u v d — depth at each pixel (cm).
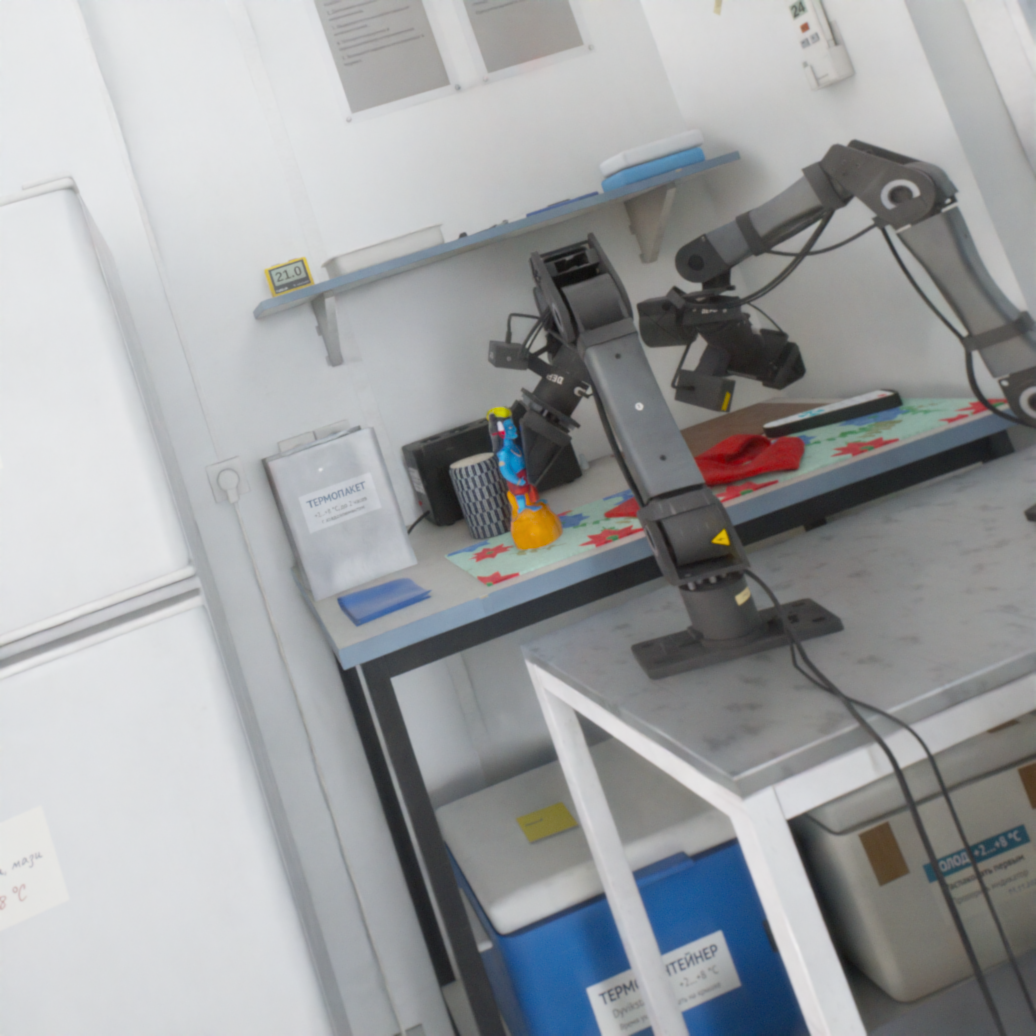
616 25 191.6
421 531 166.5
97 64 178.3
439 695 172.3
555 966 127.4
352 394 177.1
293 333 177.3
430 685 172.3
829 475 126.8
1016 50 129.5
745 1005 129.4
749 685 87.3
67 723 104.2
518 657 174.6
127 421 108.7
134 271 175.5
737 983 129.6
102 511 107.2
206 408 172.8
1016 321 106.5
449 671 172.8
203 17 182.7
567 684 102.4
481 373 180.2
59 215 110.7
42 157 176.2
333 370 177.2
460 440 165.2
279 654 170.2
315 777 168.4
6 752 103.3
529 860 134.6
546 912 128.2
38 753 103.6
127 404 109.1
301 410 175.7
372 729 164.6
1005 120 133.4
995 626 84.8
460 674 172.9
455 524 163.4
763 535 128.0
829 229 161.1
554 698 110.9
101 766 104.1
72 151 176.9
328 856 167.1
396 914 167.2
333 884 166.7
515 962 127.5
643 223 182.4
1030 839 135.1
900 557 105.2
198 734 105.5
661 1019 108.0
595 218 186.3
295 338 177.2
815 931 73.4
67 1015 101.0
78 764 103.9
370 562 145.7
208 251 177.4
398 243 164.1
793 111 160.7
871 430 138.7
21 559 105.7
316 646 171.0
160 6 182.0
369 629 121.5
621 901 109.0
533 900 128.1
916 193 109.7
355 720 164.7
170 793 104.5
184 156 179.1
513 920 127.5
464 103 186.3
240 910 103.9
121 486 107.8
